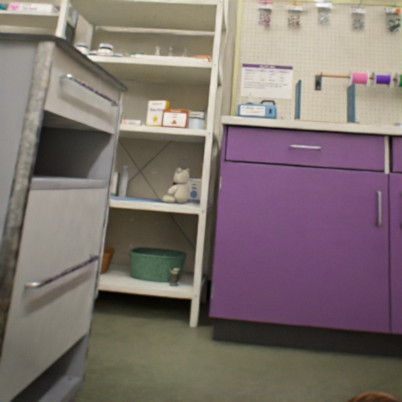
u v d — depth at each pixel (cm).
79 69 90.6
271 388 124.7
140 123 202.5
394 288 154.8
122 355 140.0
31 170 72.0
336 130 168.6
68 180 88.1
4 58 77.8
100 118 104.4
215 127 230.3
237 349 152.7
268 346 157.6
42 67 76.1
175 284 183.5
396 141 168.3
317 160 168.3
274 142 171.1
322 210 163.4
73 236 91.9
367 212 162.2
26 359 74.2
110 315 178.8
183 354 144.7
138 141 236.9
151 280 188.5
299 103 179.0
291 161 168.8
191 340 158.1
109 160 113.0
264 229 162.8
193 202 217.2
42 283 73.9
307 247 160.3
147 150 235.3
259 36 245.1
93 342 148.8
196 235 222.3
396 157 166.8
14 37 77.1
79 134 115.5
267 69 239.2
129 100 243.2
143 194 229.3
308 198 164.8
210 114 194.8
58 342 86.9
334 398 121.1
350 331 158.2
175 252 208.2
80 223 95.4
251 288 157.7
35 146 73.0
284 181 167.0
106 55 212.3
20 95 75.7
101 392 114.9
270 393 121.6
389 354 155.4
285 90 235.6
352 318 153.1
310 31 244.0
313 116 231.1
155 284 183.9
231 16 252.7
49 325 82.5
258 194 166.3
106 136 114.8
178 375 128.8
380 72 235.2
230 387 123.6
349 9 245.7
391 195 163.2
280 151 170.0
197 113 217.5
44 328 80.5
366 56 238.0
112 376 124.7
